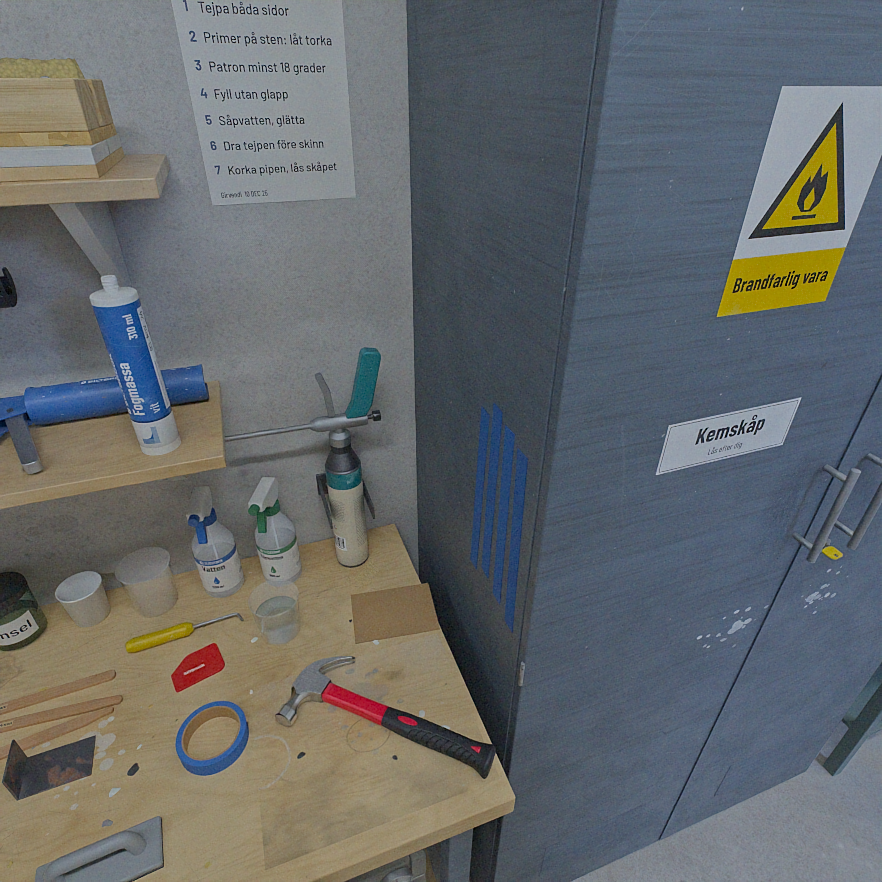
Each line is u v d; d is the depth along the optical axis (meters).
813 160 0.511
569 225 0.487
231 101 0.746
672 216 0.491
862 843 1.495
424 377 0.991
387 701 0.875
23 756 0.788
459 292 0.760
